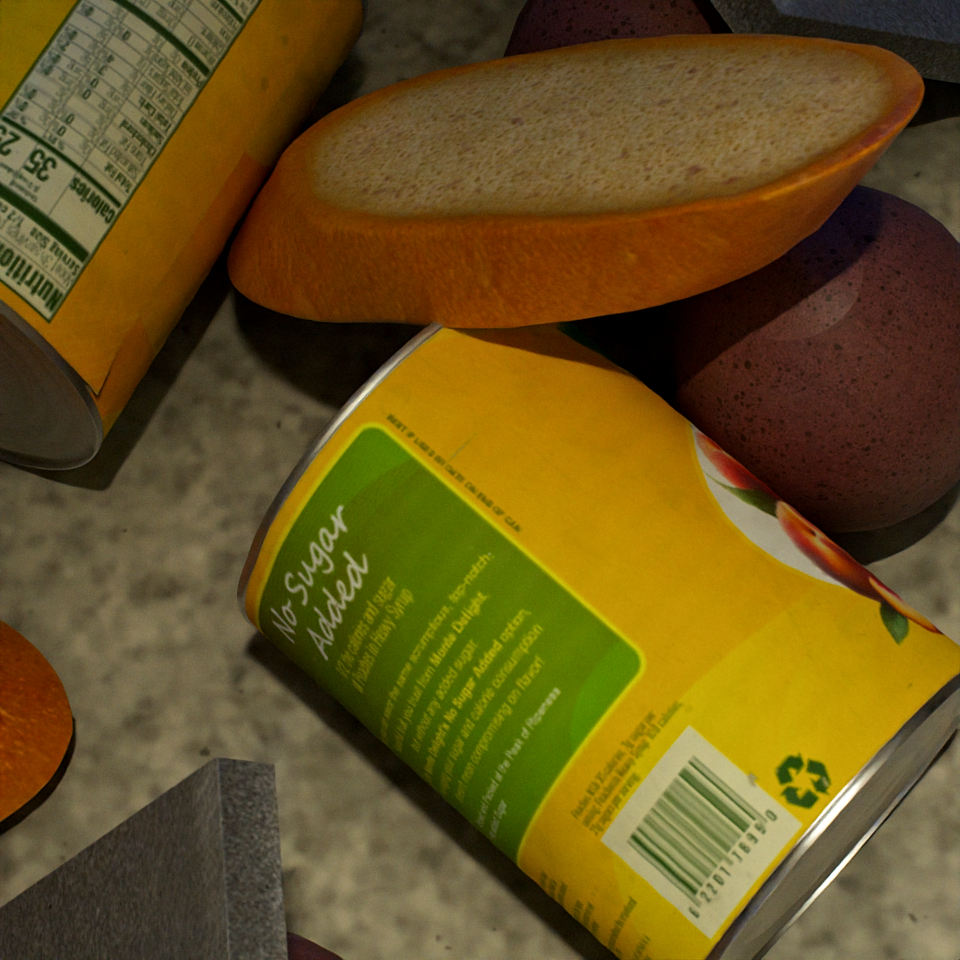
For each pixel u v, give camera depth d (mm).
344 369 511
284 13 478
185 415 506
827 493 452
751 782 402
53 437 479
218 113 468
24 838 469
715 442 454
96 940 404
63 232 446
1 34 453
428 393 425
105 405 462
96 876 408
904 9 498
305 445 504
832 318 435
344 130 469
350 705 443
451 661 419
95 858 409
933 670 415
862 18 481
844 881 471
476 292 419
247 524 497
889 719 405
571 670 411
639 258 396
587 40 480
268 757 477
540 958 463
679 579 413
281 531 430
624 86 435
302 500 427
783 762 401
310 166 460
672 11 479
